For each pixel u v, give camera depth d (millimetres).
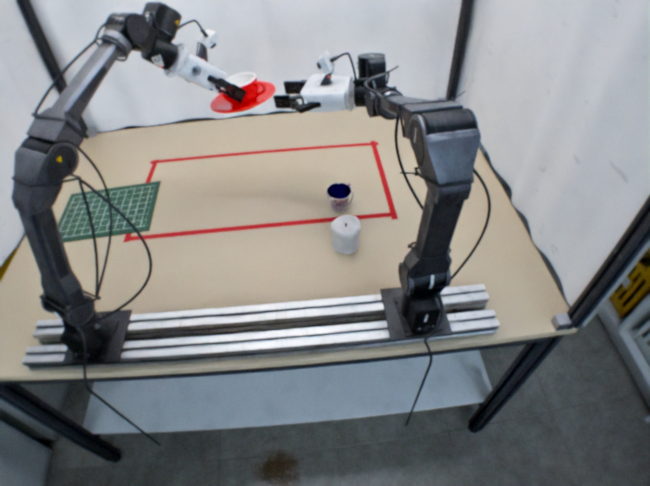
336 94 821
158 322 831
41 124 582
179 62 761
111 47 628
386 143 1316
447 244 640
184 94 1400
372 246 1012
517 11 969
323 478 1344
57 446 1412
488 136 1249
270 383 1350
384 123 1400
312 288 930
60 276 655
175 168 1263
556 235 918
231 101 903
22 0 1036
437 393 1307
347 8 1211
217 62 1310
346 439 1433
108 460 1353
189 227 1078
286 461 1385
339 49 1311
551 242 941
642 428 1381
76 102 596
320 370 1378
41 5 1087
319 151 1295
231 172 1236
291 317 833
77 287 680
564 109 833
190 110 1450
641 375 1423
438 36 1309
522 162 1062
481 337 829
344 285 933
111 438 1440
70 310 673
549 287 907
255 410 1288
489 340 824
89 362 762
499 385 1150
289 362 812
